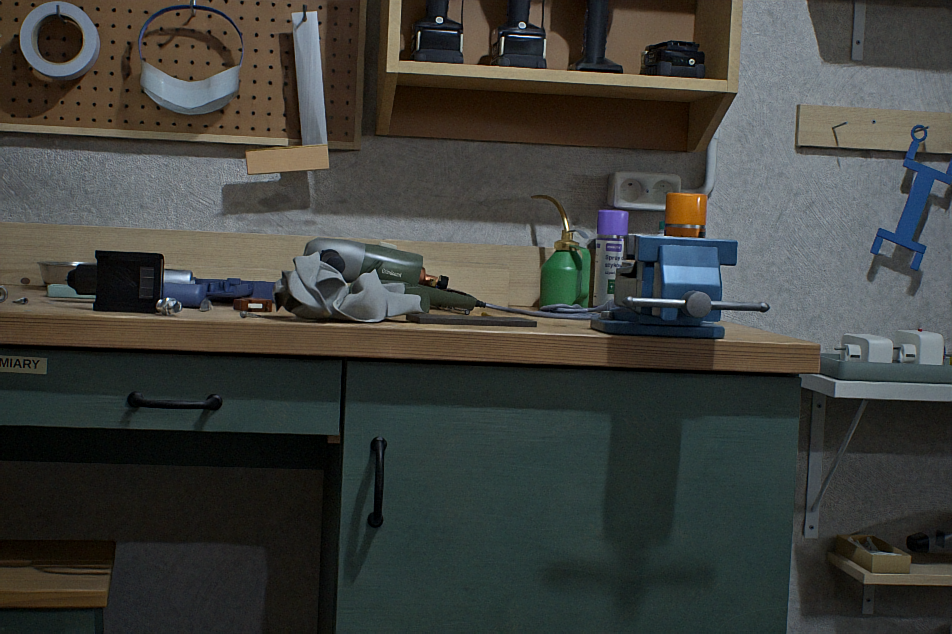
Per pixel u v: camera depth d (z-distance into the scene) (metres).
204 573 2.617
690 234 2.452
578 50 2.625
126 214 2.565
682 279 1.920
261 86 2.554
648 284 2.012
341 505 2.013
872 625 2.762
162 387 1.976
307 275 1.987
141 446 2.558
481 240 2.637
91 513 2.588
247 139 2.553
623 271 2.123
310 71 2.521
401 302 2.076
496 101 2.614
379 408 2.011
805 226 2.703
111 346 1.936
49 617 1.977
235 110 2.551
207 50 2.540
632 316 2.050
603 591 2.061
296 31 2.514
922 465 2.755
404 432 2.017
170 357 1.975
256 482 2.617
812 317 2.714
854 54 2.691
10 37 2.502
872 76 2.700
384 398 2.011
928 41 2.708
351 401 2.006
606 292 2.573
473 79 2.423
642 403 2.051
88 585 1.981
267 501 2.622
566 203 2.651
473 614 2.042
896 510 2.754
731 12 2.425
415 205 2.620
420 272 2.381
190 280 2.152
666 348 2.020
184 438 2.565
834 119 2.678
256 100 2.554
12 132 2.536
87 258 2.539
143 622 2.610
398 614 2.030
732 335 2.129
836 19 2.686
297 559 2.634
